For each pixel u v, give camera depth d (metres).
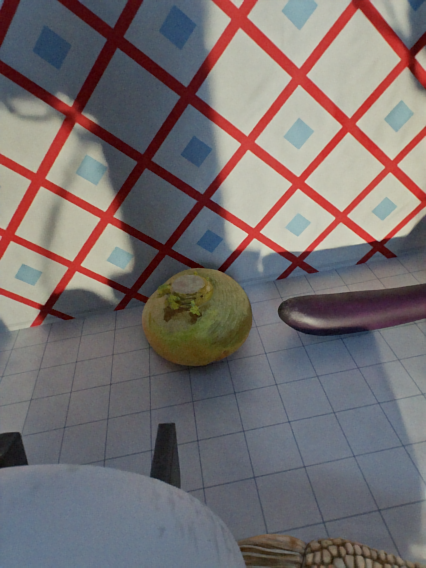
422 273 0.486
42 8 0.312
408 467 0.305
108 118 0.367
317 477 0.308
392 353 0.394
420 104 0.403
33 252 0.437
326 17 0.345
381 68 0.377
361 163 0.432
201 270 0.414
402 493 0.291
